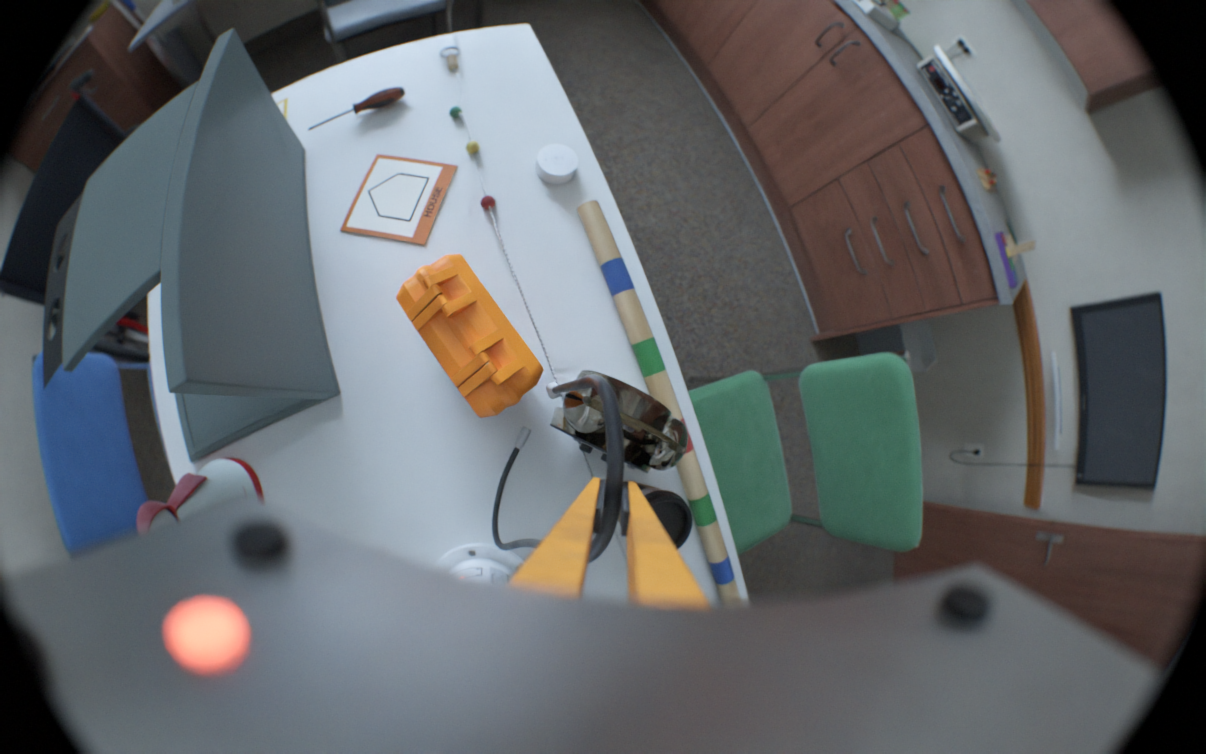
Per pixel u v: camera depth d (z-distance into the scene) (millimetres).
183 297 110
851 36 599
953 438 1250
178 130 91
